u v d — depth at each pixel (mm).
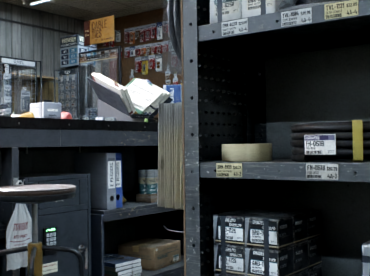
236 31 1156
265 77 1454
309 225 1242
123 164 4308
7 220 2713
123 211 3373
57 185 2372
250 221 1167
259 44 1435
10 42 7232
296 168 1073
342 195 1326
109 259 3436
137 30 7831
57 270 2972
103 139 3181
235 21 1158
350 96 1315
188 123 1229
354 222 1308
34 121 2794
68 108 6370
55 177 2972
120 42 8066
